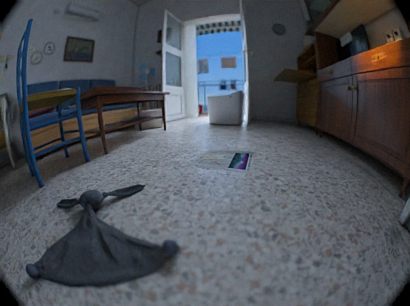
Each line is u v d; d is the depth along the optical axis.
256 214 0.322
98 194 0.318
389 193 0.202
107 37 1.702
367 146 0.423
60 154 0.802
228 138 1.081
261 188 0.433
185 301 0.129
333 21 0.480
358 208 0.234
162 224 0.298
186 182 0.487
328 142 0.970
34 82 0.701
